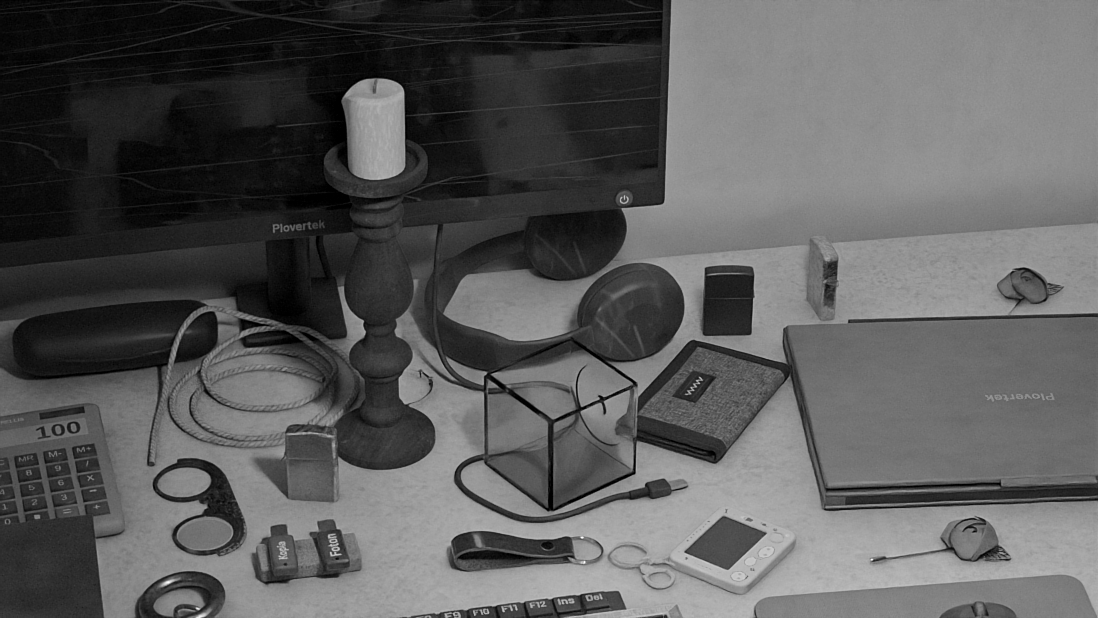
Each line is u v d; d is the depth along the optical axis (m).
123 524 1.990
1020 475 2.058
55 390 2.131
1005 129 2.362
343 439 2.078
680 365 2.167
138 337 2.132
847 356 2.170
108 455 2.040
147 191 2.000
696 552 1.995
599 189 2.091
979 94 2.336
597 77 2.035
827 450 2.070
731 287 2.204
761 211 2.354
